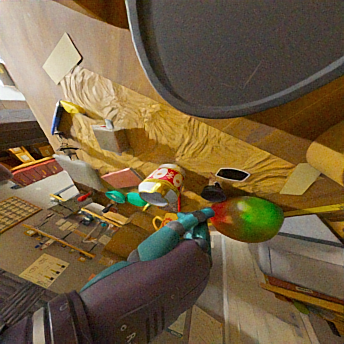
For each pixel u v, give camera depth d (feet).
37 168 6.441
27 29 0.399
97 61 0.399
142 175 0.860
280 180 0.498
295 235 1.969
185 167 0.639
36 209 5.923
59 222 6.000
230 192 0.666
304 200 0.534
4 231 5.013
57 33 0.378
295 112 0.324
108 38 0.343
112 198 1.386
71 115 0.641
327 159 0.311
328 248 1.732
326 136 0.322
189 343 4.557
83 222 6.102
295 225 2.125
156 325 0.206
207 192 0.575
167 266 0.254
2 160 5.853
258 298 3.883
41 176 7.070
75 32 0.360
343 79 0.258
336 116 0.303
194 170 0.632
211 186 0.563
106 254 1.553
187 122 0.448
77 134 0.755
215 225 0.611
